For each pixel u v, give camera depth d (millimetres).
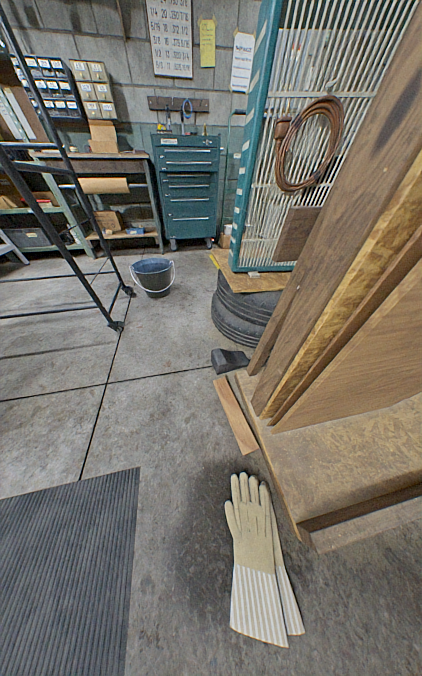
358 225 170
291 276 329
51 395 661
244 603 313
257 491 429
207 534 395
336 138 355
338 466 445
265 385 439
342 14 286
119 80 1322
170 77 1349
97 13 1120
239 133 1664
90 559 369
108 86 1251
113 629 311
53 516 417
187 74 1353
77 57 1220
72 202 1824
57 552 377
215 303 863
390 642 301
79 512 422
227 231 1979
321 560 367
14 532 399
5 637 306
